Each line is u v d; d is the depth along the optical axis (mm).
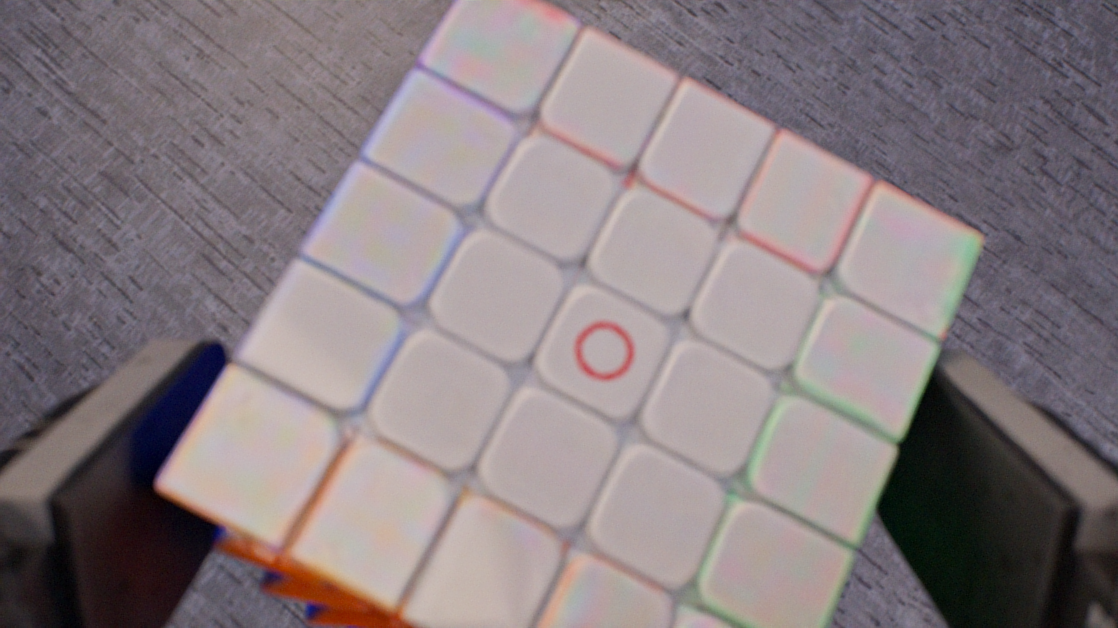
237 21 451
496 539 85
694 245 94
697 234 94
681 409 90
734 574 87
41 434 88
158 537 87
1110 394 413
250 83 443
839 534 89
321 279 88
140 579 83
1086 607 71
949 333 419
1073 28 461
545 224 92
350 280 89
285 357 86
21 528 71
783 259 95
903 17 461
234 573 384
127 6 452
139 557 83
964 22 461
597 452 88
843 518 89
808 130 443
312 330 87
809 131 443
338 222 90
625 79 97
